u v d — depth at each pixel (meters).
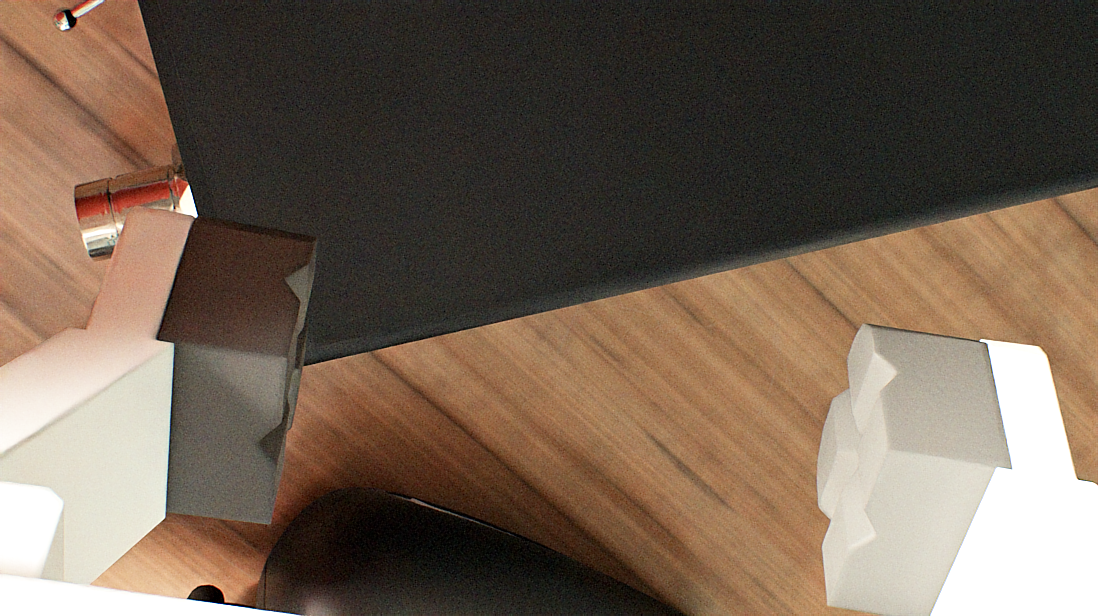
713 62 0.210
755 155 0.215
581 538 0.276
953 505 0.144
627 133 0.212
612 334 0.265
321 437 0.265
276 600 0.246
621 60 0.209
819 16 0.210
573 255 0.216
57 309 0.254
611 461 0.272
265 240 0.148
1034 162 0.219
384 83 0.207
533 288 0.217
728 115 0.212
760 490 0.277
